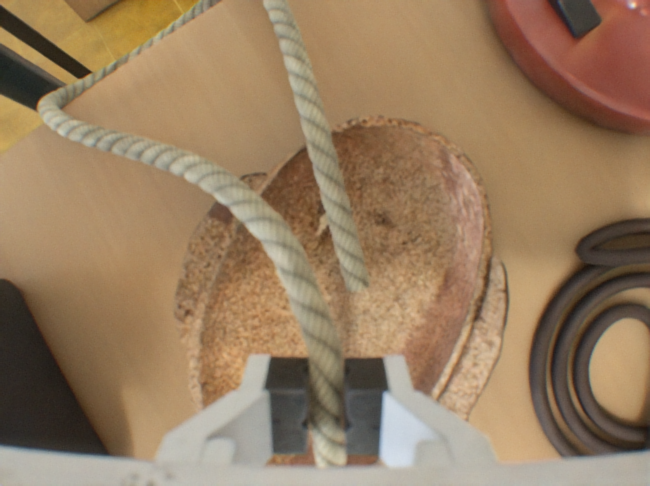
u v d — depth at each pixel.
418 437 0.092
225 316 0.165
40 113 0.179
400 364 0.111
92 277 0.187
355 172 0.170
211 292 0.152
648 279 0.165
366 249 0.174
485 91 0.178
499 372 0.173
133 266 0.186
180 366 0.183
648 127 0.158
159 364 0.183
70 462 0.068
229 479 0.066
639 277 0.165
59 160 0.191
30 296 0.189
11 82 0.295
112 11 1.109
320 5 0.185
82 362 0.186
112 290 0.186
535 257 0.174
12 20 0.650
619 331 0.170
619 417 0.169
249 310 0.173
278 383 0.104
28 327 0.176
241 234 0.155
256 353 0.174
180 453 0.081
